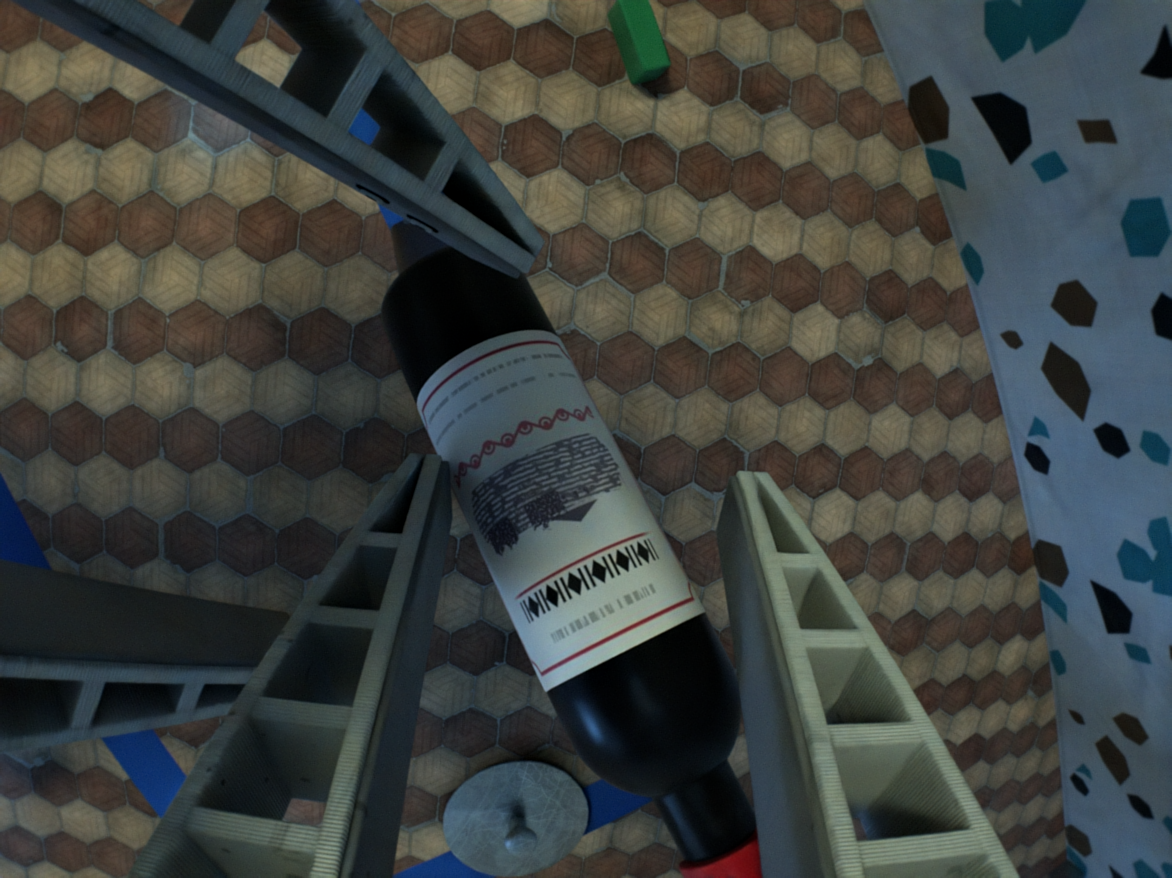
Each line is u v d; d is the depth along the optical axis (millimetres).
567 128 388
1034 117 335
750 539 86
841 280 435
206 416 370
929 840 52
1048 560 488
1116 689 452
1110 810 498
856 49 415
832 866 52
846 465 454
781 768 65
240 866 54
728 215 414
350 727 60
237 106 52
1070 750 535
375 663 66
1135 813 466
